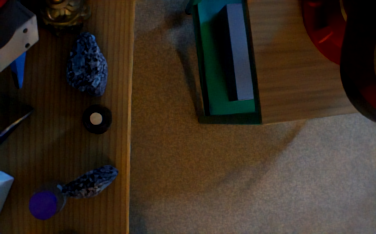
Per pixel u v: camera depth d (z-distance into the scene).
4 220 0.620
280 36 0.793
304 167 1.497
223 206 1.450
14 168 0.624
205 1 1.295
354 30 0.461
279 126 1.483
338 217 1.517
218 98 1.298
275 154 1.480
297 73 0.797
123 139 0.650
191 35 1.439
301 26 0.800
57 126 0.635
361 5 0.462
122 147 0.650
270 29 0.790
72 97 0.639
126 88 0.652
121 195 0.649
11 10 0.359
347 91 0.481
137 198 1.405
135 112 1.408
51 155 0.633
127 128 0.652
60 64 0.636
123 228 0.649
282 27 0.794
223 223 1.449
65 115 0.637
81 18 0.618
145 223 1.408
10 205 0.622
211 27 1.297
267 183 1.475
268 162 1.476
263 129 1.474
